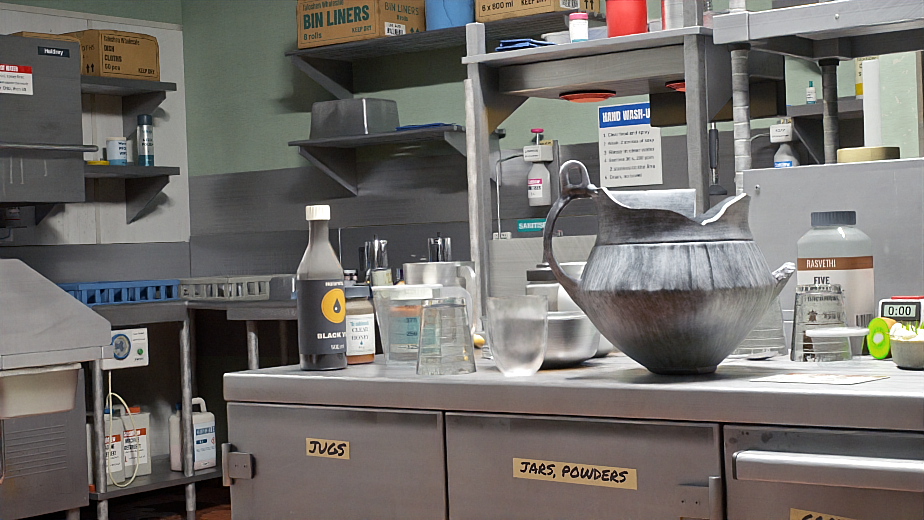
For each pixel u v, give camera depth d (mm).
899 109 3927
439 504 1987
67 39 6177
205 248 6916
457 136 5736
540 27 5648
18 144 5347
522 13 5456
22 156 5438
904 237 2185
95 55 6285
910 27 2423
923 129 3888
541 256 2620
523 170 5886
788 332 2288
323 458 2106
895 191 2191
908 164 2180
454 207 6094
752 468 1674
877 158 2274
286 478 2150
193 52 6978
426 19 5824
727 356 1908
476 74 2682
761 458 1670
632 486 1807
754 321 1871
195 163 6990
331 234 6450
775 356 2139
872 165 2212
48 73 5536
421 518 2004
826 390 1660
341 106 6043
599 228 1919
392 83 6270
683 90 2660
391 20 5922
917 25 2403
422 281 2402
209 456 6287
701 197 2421
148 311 5865
